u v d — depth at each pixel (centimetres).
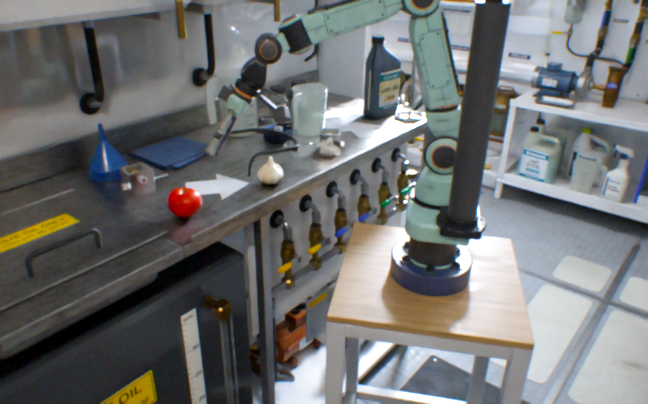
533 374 185.0
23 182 119.3
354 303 108.5
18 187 118.6
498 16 81.1
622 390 178.7
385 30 364.0
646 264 245.8
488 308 107.1
